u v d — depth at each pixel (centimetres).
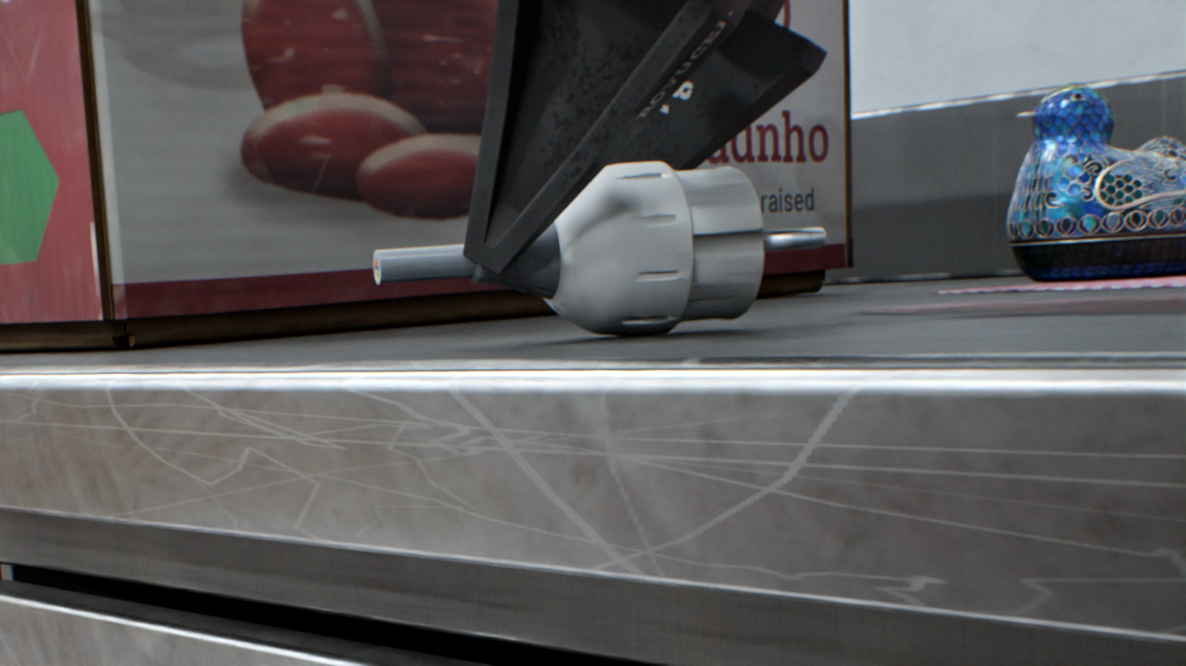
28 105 58.8
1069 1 96.4
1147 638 25.0
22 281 61.2
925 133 101.7
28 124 59.0
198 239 59.4
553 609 41.2
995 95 98.1
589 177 39.0
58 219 58.6
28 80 58.6
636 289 40.8
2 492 50.2
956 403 26.5
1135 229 68.4
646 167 41.3
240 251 60.5
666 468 31.1
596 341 40.9
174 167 58.4
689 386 30.4
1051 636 31.5
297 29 60.9
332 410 38.0
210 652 49.0
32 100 58.6
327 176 62.5
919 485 27.2
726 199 41.1
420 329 62.1
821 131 79.6
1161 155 70.0
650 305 41.1
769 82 42.6
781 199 78.3
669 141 43.5
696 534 30.9
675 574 31.4
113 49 56.5
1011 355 26.2
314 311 63.8
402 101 64.2
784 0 44.8
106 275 57.6
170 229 58.6
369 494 37.6
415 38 64.2
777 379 29.0
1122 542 24.9
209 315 61.0
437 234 66.0
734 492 30.0
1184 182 68.6
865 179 105.3
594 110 38.6
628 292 40.8
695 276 41.1
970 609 26.9
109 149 56.9
